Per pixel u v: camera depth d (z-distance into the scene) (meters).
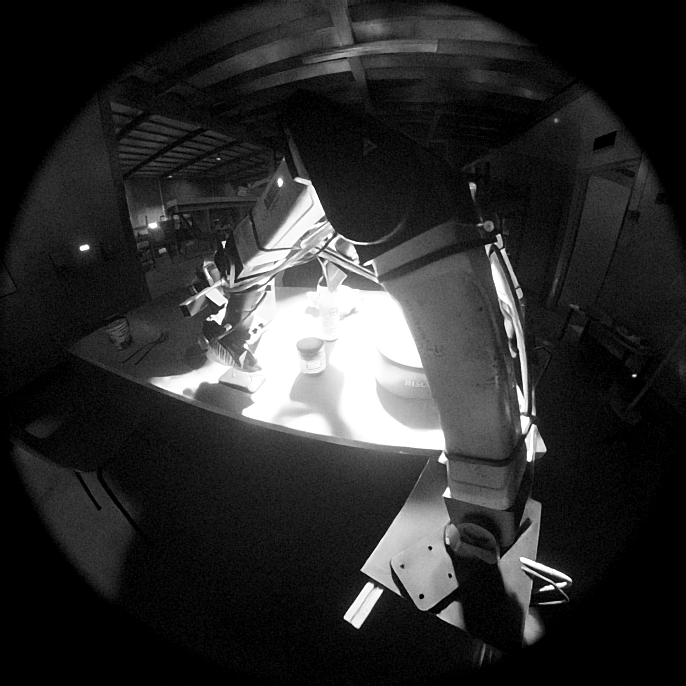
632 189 1.132
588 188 1.811
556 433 1.074
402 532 0.230
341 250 0.530
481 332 0.110
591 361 1.536
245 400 0.477
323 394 0.498
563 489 0.774
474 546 0.138
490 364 0.112
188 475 0.947
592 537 0.549
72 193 1.349
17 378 1.106
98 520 0.628
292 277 1.574
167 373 0.549
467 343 0.117
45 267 1.279
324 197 0.120
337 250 0.533
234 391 0.501
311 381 0.536
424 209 0.096
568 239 2.257
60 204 1.272
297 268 1.549
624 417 1.027
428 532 0.226
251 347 0.495
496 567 0.173
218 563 0.617
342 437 0.401
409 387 0.464
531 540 0.188
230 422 1.293
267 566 0.637
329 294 0.607
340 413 0.451
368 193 0.100
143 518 0.701
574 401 1.271
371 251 0.128
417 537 0.222
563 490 0.770
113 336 0.602
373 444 0.391
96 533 0.578
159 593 0.469
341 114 0.087
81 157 1.306
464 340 0.118
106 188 1.684
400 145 0.078
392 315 0.839
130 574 0.493
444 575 0.172
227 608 0.482
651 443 0.818
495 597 0.145
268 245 0.233
